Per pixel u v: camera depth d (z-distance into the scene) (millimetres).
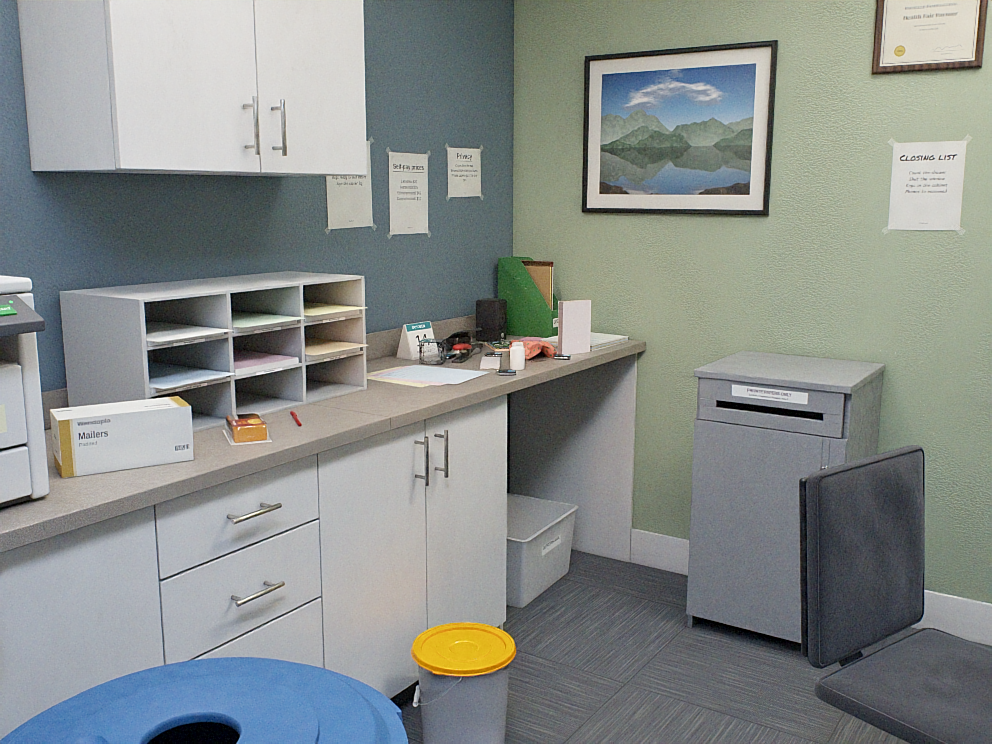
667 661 3066
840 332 3309
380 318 3324
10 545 1622
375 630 2540
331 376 2844
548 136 3818
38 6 2112
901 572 2198
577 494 3974
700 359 3607
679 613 3417
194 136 2194
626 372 3764
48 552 1721
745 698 2843
